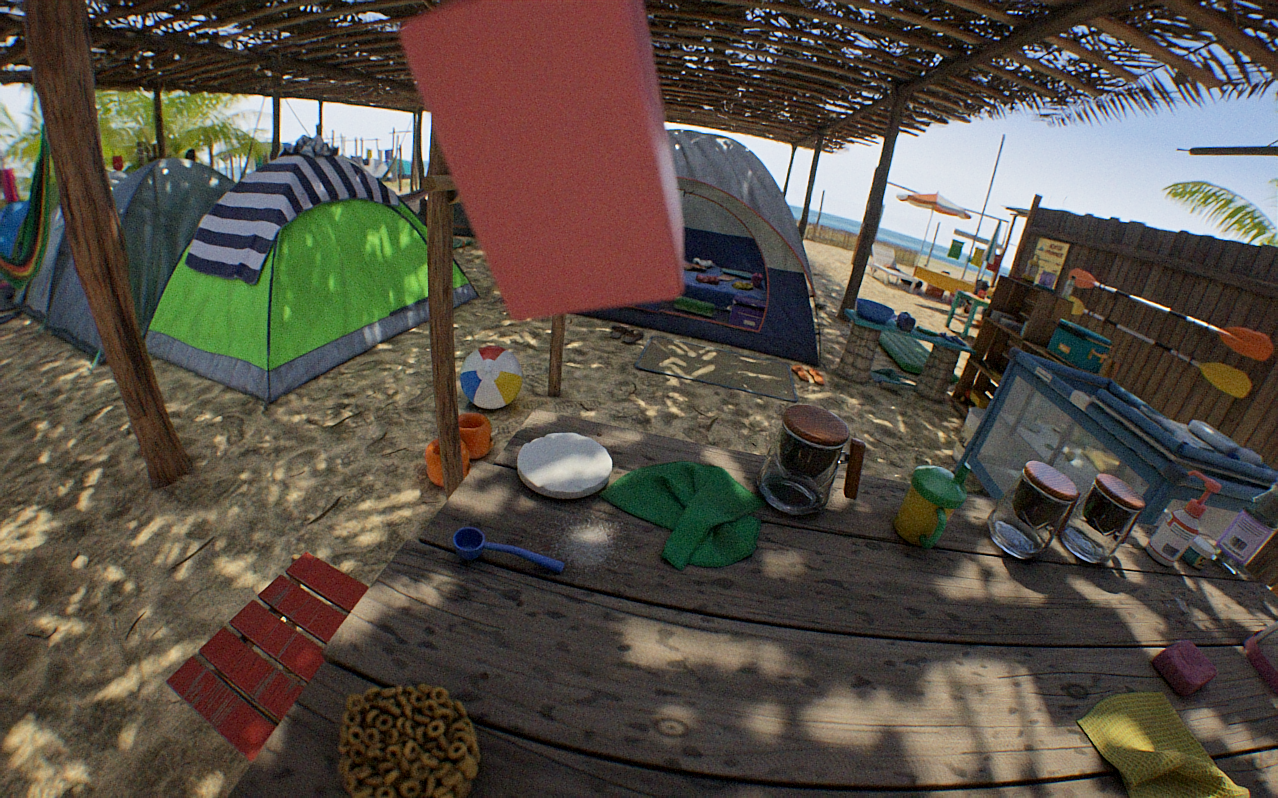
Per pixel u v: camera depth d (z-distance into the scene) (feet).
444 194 2.984
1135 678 1.060
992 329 8.965
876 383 10.319
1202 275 6.502
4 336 5.810
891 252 29.788
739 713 1.031
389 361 7.703
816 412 1.803
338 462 5.039
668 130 11.471
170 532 3.394
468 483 1.696
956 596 1.454
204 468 4.269
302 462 4.889
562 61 0.388
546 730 0.929
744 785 0.857
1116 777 0.767
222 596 3.043
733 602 1.377
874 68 10.561
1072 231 11.227
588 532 1.576
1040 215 12.885
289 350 6.286
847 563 1.584
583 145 0.451
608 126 0.436
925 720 1.010
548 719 0.956
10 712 1.477
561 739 0.915
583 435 2.132
